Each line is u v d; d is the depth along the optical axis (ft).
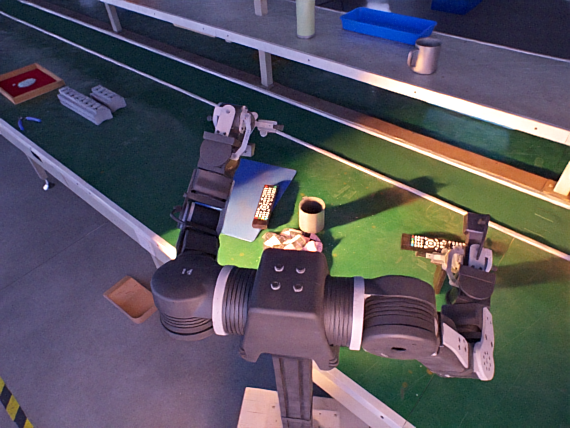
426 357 1.958
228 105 2.558
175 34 8.355
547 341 3.173
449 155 4.894
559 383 2.938
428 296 1.763
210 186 2.519
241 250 4.007
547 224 4.062
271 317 1.677
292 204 4.455
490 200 4.351
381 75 4.156
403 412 2.846
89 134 5.705
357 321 1.713
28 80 7.009
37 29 8.980
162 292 1.814
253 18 5.585
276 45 4.851
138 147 5.410
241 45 7.767
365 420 3.311
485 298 2.358
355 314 1.717
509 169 4.650
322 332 1.717
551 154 4.876
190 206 2.510
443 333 1.886
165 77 6.913
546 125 3.368
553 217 4.127
